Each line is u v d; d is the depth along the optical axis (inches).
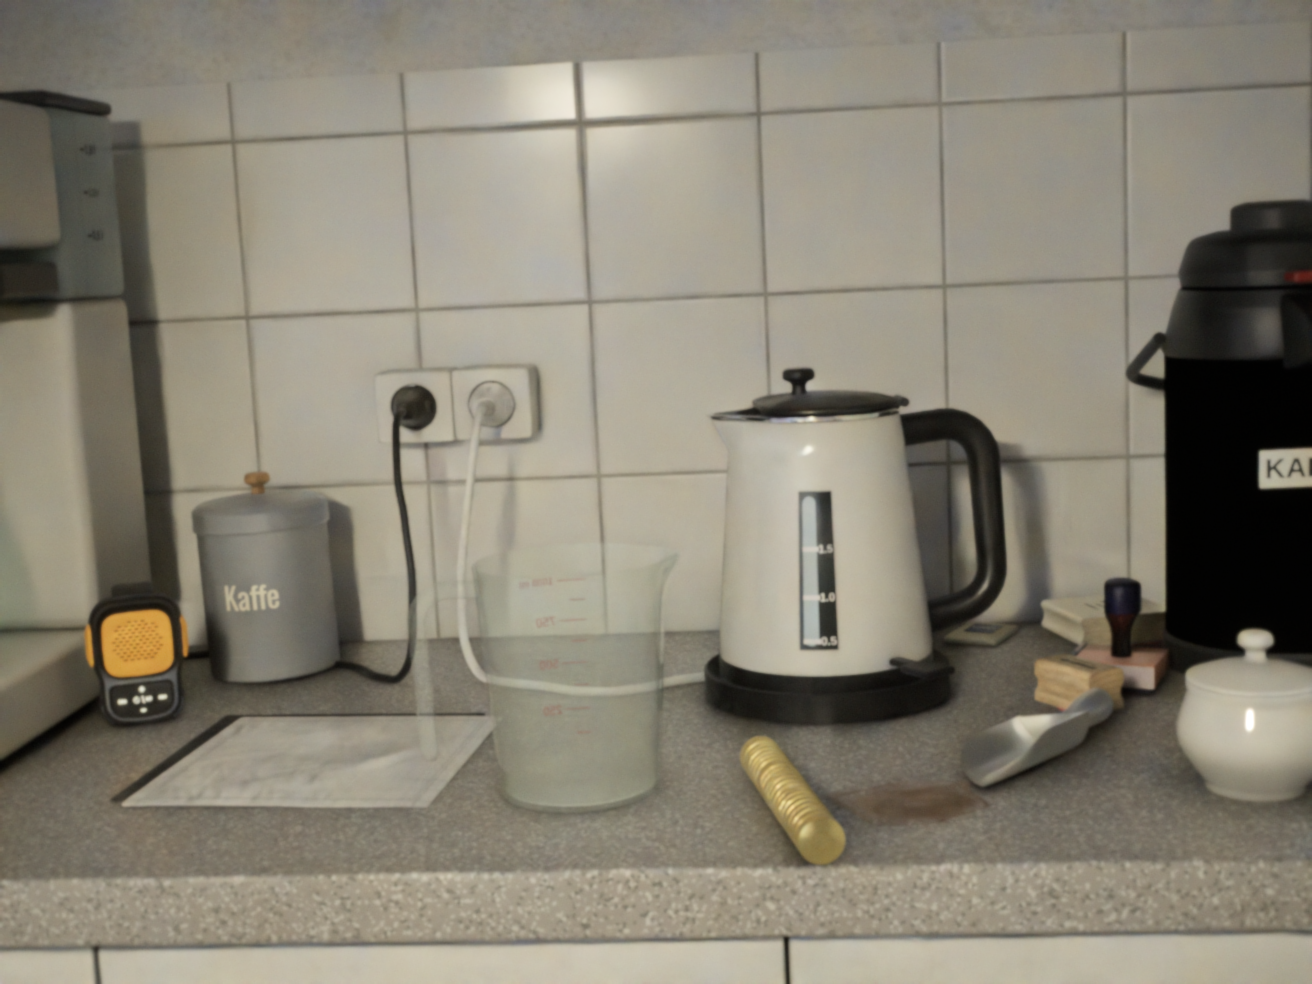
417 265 57.84
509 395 56.28
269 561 53.81
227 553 53.80
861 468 46.87
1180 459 49.43
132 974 39.48
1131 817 38.32
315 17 57.16
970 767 41.71
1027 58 55.35
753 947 38.23
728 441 48.53
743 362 57.46
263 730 48.59
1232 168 55.34
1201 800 39.23
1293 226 48.07
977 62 55.49
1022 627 57.18
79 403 51.25
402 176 57.46
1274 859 35.47
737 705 47.82
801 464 46.79
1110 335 56.39
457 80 56.86
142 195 58.23
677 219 56.95
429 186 57.43
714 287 57.18
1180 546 49.81
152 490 59.69
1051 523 57.42
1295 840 36.42
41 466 51.31
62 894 37.64
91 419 52.01
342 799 42.01
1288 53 54.70
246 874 37.37
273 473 59.26
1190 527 49.27
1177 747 43.28
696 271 57.15
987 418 57.09
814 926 36.40
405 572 59.40
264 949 39.14
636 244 57.17
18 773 45.82
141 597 49.69
